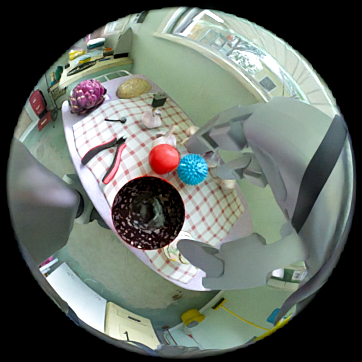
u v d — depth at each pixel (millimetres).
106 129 200
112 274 692
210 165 275
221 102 254
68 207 104
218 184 306
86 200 239
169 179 246
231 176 124
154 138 250
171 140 219
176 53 187
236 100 217
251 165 91
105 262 705
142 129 241
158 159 174
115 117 214
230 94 216
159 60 242
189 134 259
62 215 86
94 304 285
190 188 264
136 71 353
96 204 169
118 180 198
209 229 264
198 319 686
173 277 197
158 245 154
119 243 830
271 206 319
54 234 61
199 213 261
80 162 164
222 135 64
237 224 315
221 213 290
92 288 492
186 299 911
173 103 303
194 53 163
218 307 794
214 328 417
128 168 211
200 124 368
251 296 706
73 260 516
